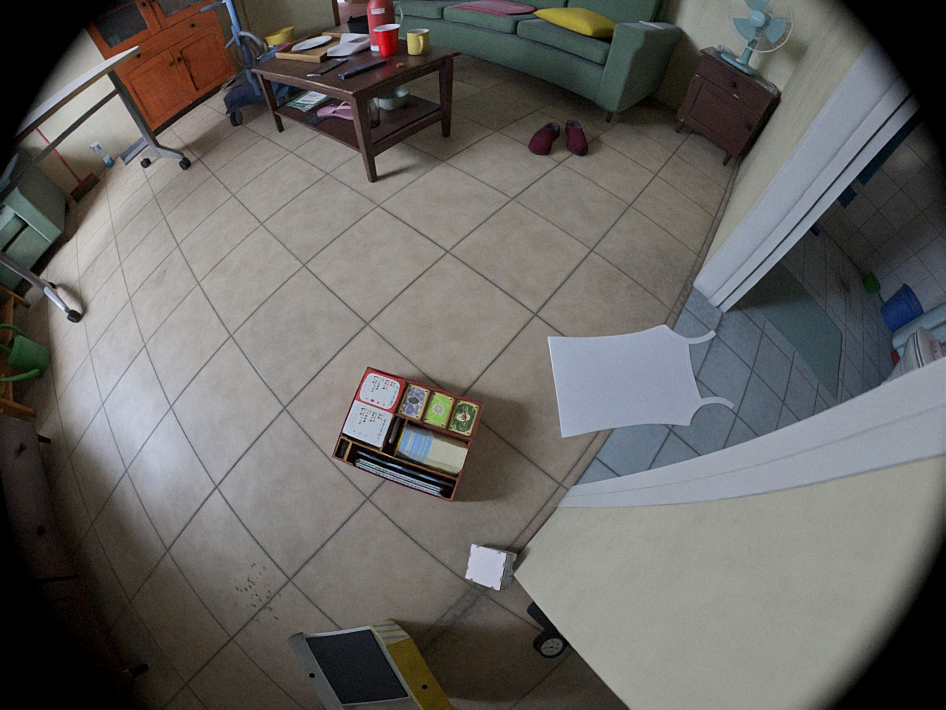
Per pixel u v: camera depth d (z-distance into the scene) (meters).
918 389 0.089
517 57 1.464
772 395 0.949
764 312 1.082
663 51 1.247
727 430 0.898
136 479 0.725
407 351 0.957
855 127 0.348
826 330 1.083
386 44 0.898
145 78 1.165
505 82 1.631
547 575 0.502
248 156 1.326
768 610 0.114
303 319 0.982
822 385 0.971
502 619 0.689
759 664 0.090
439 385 0.925
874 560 0.072
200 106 1.690
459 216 1.157
